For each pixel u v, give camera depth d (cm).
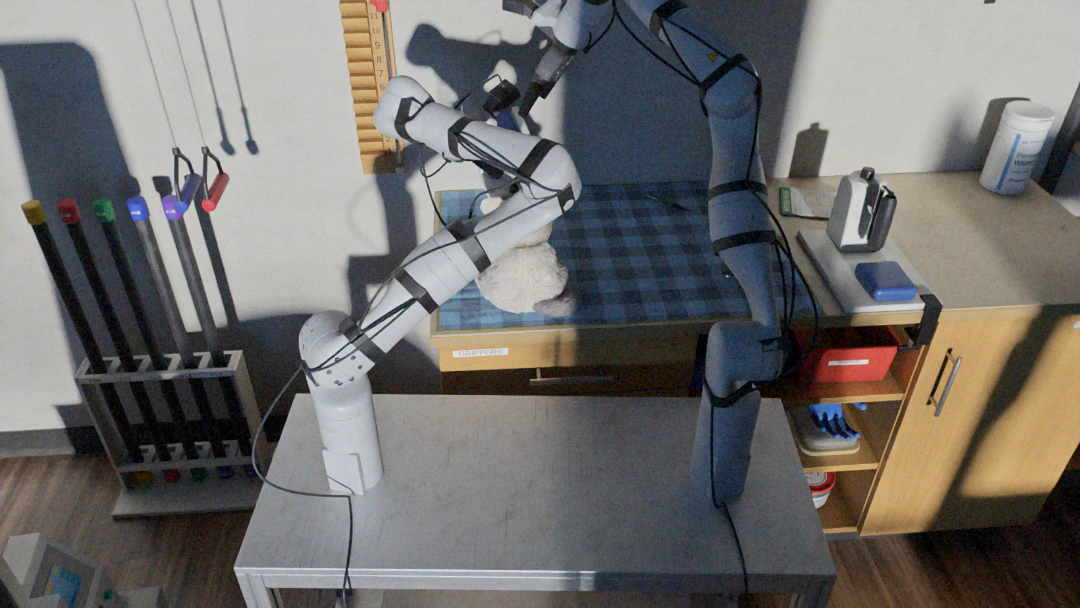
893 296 164.9
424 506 138.0
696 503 138.7
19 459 245.3
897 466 196.8
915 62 196.0
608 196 203.3
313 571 128.6
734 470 136.2
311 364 121.9
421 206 207.9
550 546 131.7
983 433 192.3
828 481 214.3
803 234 186.7
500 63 187.6
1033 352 177.8
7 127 186.9
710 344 125.5
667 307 167.2
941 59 196.1
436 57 185.5
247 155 195.8
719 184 127.8
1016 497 208.0
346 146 196.5
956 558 218.3
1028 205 200.4
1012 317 169.4
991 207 199.6
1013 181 201.9
